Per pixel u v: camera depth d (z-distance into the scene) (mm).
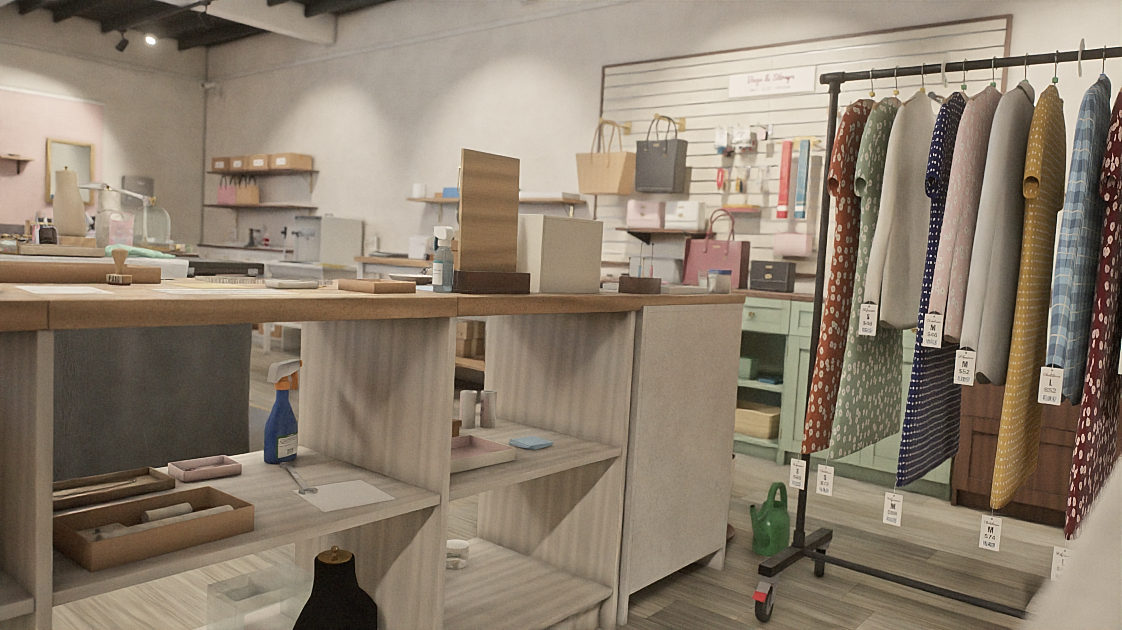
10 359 1099
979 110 1928
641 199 5031
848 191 2148
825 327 2139
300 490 1562
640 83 5018
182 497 1396
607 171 4853
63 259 2528
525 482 2317
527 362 2303
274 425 1746
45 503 1053
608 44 5191
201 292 1288
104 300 1079
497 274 1752
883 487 3717
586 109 5316
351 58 6938
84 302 1060
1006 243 1920
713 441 2477
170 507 1354
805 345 3925
